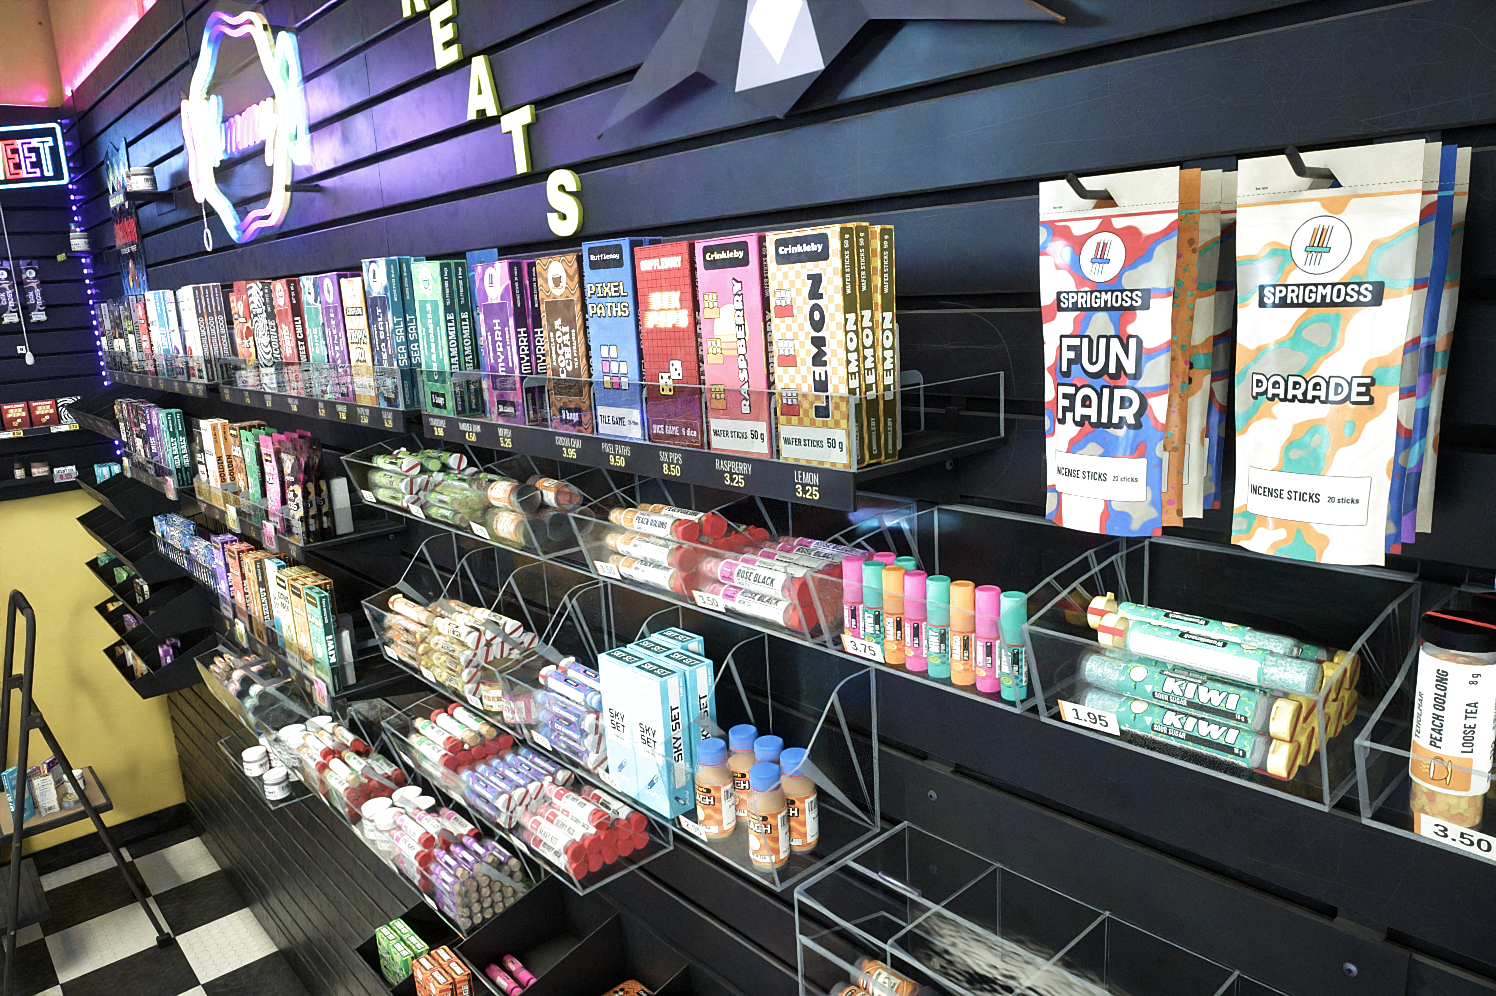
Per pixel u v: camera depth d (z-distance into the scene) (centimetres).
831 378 62.9
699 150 92.8
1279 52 55.5
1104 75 63.2
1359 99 53.1
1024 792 80.2
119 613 325.1
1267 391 48.2
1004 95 68.7
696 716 95.3
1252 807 64.6
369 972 225.7
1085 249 53.7
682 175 95.3
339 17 146.0
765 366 67.3
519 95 113.8
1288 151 42.4
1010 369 72.3
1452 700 44.3
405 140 137.0
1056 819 75.6
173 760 361.3
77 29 284.3
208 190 188.4
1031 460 72.4
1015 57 67.5
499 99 117.1
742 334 68.4
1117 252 52.4
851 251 61.3
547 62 108.5
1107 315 53.2
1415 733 46.3
